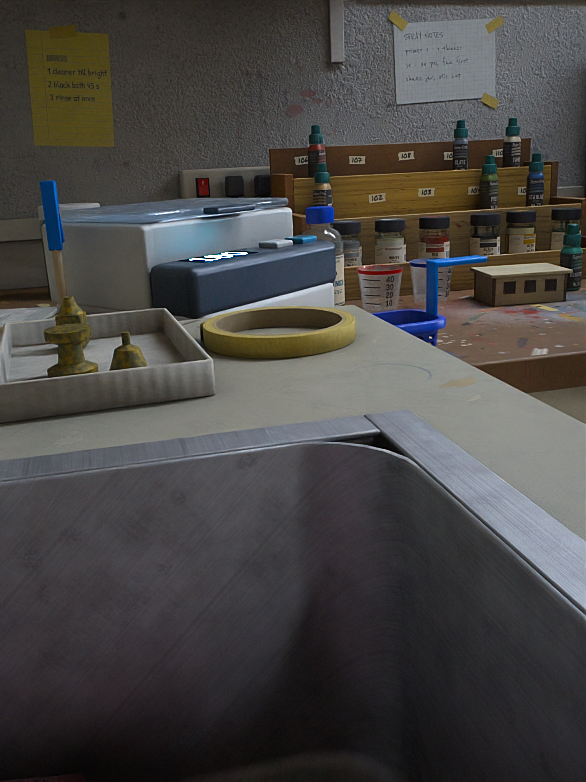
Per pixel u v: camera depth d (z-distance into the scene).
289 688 0.327
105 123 1.105
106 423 0.338
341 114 1.187
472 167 1.166
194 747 0.323
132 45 1.087
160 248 0.617
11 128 1.078
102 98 1.095
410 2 1.167
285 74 1.150
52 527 0.281
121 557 0.292
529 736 0.211
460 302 0.885
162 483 0.288
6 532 0.278
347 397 0.359
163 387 0.361
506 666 0.220
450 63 1.207
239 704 0.323
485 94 1.234
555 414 0.324
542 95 1.261
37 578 0.285
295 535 0.308
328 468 0.300
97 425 0.336
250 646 0.317
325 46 1.154
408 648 0.297
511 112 1.255
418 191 1.074
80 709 0.305
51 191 0.606
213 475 0.292
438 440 0.293
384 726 0.323
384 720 0.322
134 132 1.119
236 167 1.169
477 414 0.328
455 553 0.245
